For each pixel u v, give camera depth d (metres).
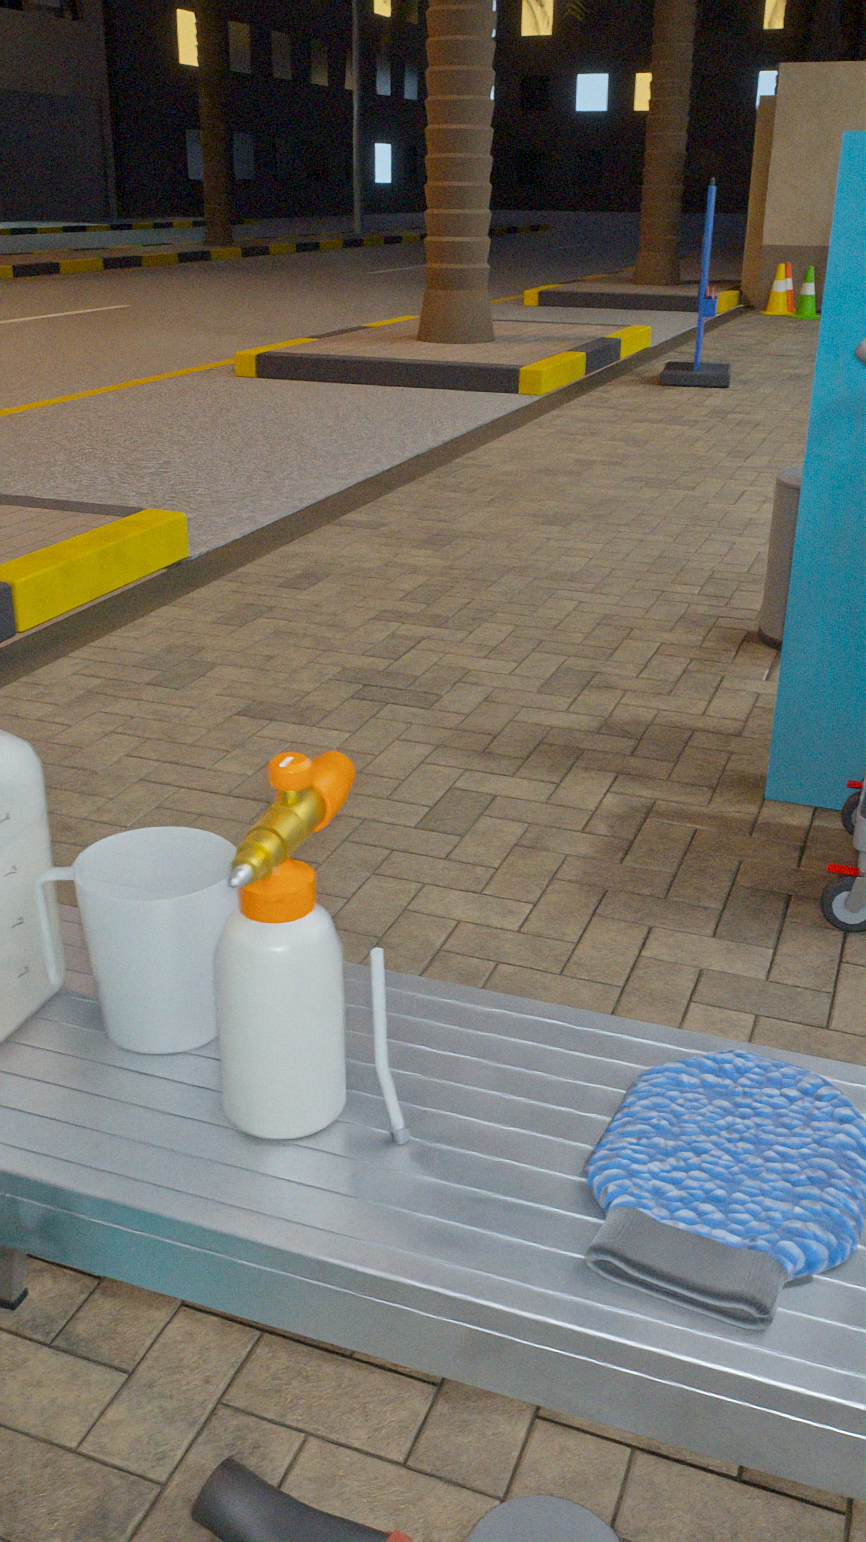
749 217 13.711
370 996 1.116
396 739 2.982
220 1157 0.927
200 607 3.877
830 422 2.391
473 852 2.467
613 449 6.266
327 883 2.352
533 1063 1.032
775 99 13.240
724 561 4.403
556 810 2.637
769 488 5.483
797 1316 0.803
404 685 3.287
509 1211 0.883
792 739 2.630
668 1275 0.808
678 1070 0.987
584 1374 0.805
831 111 12.801
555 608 3.897
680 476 5.720
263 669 3.389
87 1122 0.961
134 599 3.965
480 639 3.626
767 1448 0.778
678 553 4.496
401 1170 0.917
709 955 2.144
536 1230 0.867
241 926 0.905
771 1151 0.913
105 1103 0.983
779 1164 0.901
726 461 6.016
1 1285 1.448
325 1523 1.189
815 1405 0.754
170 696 3.203
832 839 2.529
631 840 2.525
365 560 4.377
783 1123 0.940
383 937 2.189
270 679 3.318
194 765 2.827
